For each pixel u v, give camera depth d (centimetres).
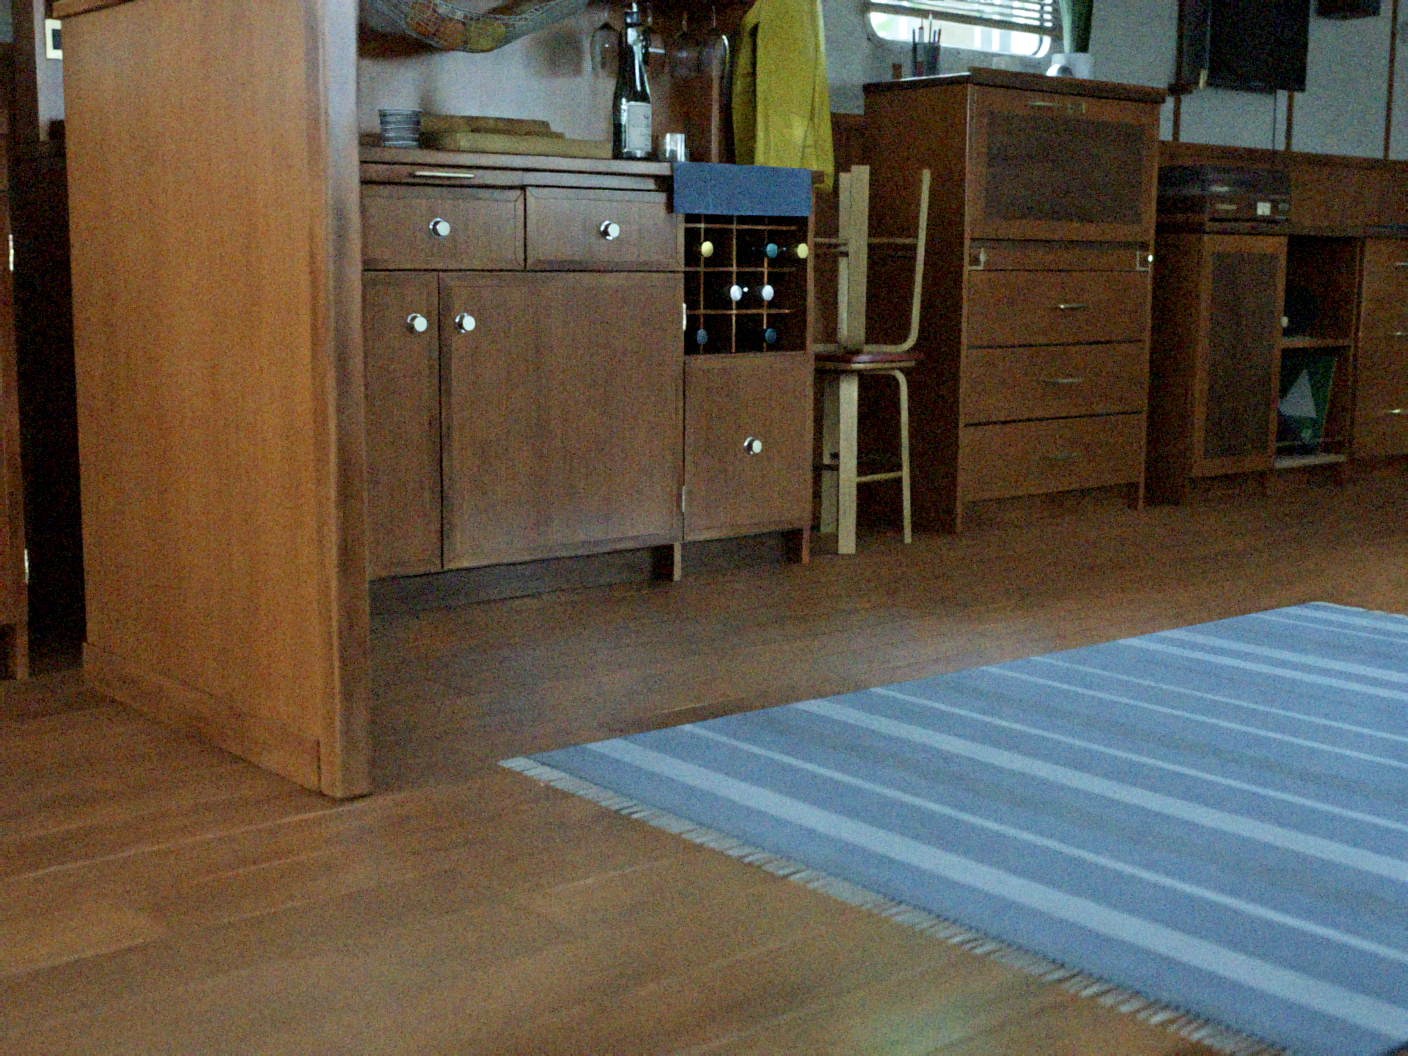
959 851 207.9
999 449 464.8
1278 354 531.5
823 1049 155.9
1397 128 638.4
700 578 390.7
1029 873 200.5
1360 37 616.3
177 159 246.7
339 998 166.0
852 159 469.0
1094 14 524.6
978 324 453.9
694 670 301.7
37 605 343.3
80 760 244.6
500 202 345.5
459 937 181.3
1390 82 631.0
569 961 175.2
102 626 282.2
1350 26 611.5
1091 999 167.1
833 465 425.6
